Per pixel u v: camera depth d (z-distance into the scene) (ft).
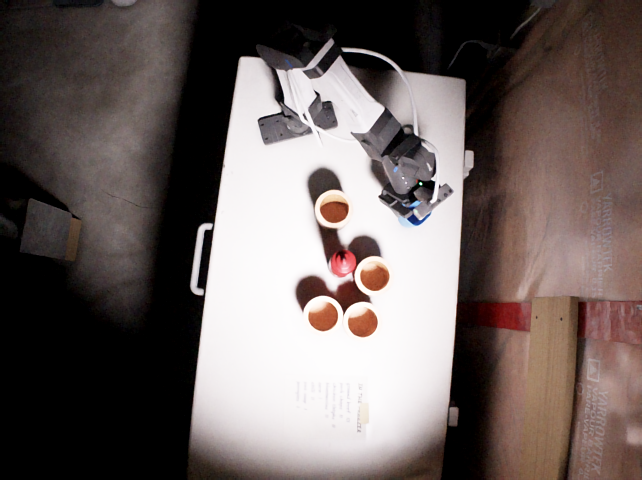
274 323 3.508
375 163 3.695
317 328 3.449
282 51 2.342
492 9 7.018
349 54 6.881
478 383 3.852
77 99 6.785
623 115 2.063
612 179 2.124
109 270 6.392
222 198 3.652
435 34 6.922
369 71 3.816
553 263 2.709
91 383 6.156
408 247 3.594
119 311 6.306
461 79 3.811
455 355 4.454
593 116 2.320
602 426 1.989
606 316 2.070
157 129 6.704
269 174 3.681
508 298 3.319
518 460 2.778
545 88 2.973
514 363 3.115
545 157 2.885
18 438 6.028
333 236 3.607
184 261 6.412
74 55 6.901
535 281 2.967
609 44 2.194
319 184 3.669
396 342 3.486
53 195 6.557
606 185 2.169
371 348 3.479
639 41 1.943
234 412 3.408
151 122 6.721
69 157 6.644
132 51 6.902
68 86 6.820
